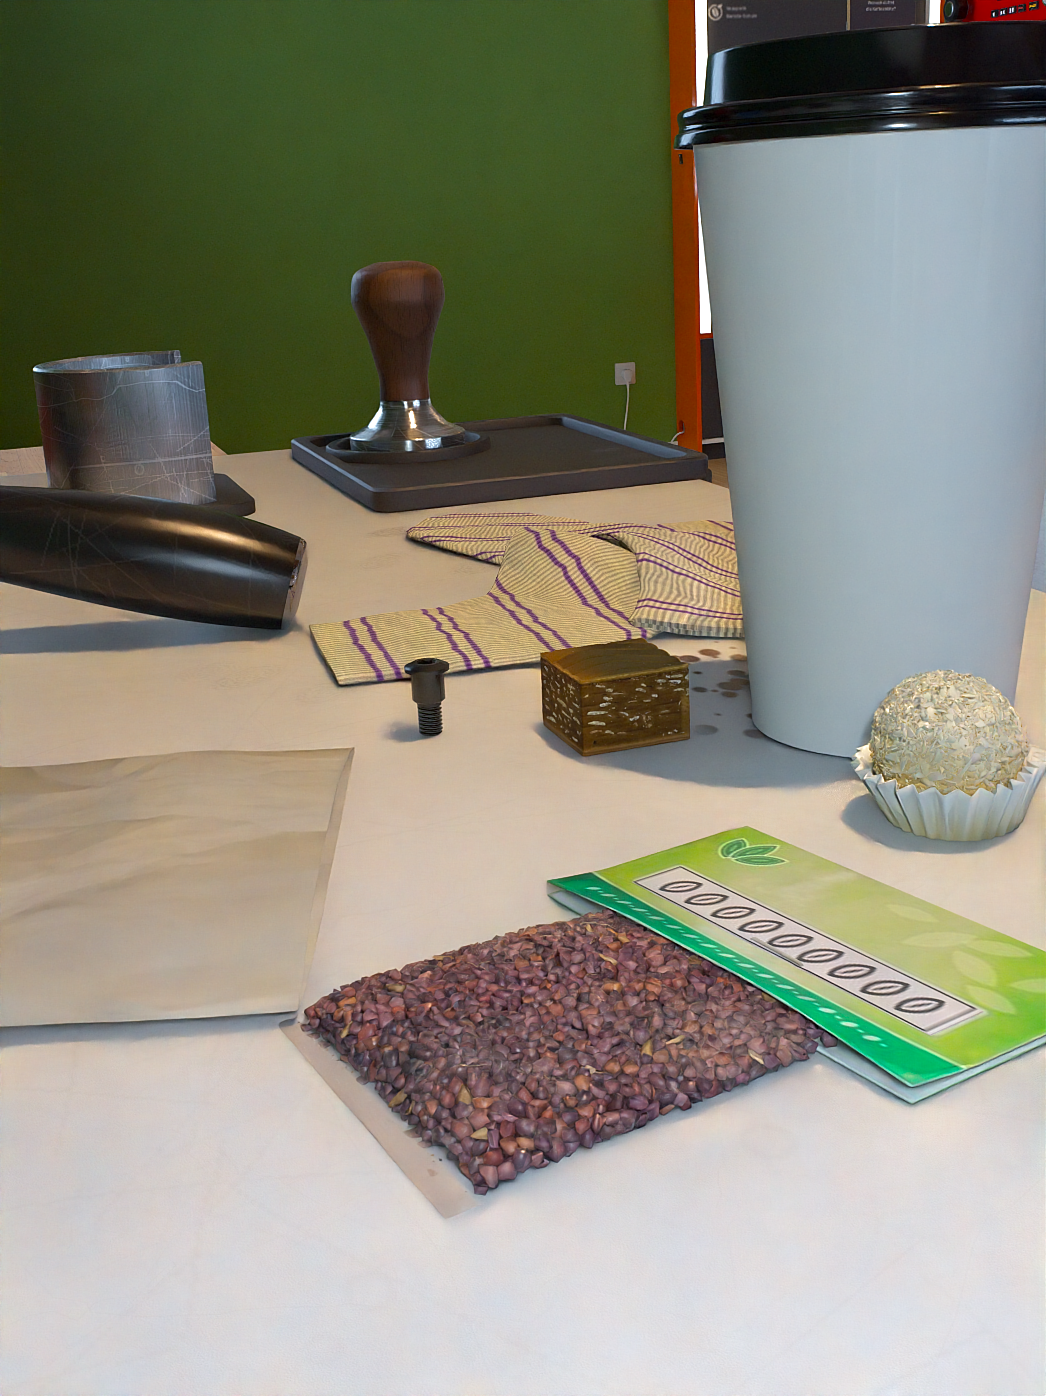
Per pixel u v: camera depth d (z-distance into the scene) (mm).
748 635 372
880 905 278
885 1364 173
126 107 5520
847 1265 190
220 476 751
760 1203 202
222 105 5621
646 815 330
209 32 5545
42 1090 237
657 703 368
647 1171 210
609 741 367
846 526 336
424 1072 223
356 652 451
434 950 275
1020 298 320
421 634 462
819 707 355
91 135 5507
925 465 328
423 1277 191
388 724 397
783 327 328
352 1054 237
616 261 6243
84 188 5544
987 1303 182
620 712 366
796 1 6032
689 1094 222
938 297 315
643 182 6195
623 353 6352
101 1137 224
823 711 355
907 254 312
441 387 6145
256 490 744
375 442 783
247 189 5722
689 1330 180
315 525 654
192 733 397
